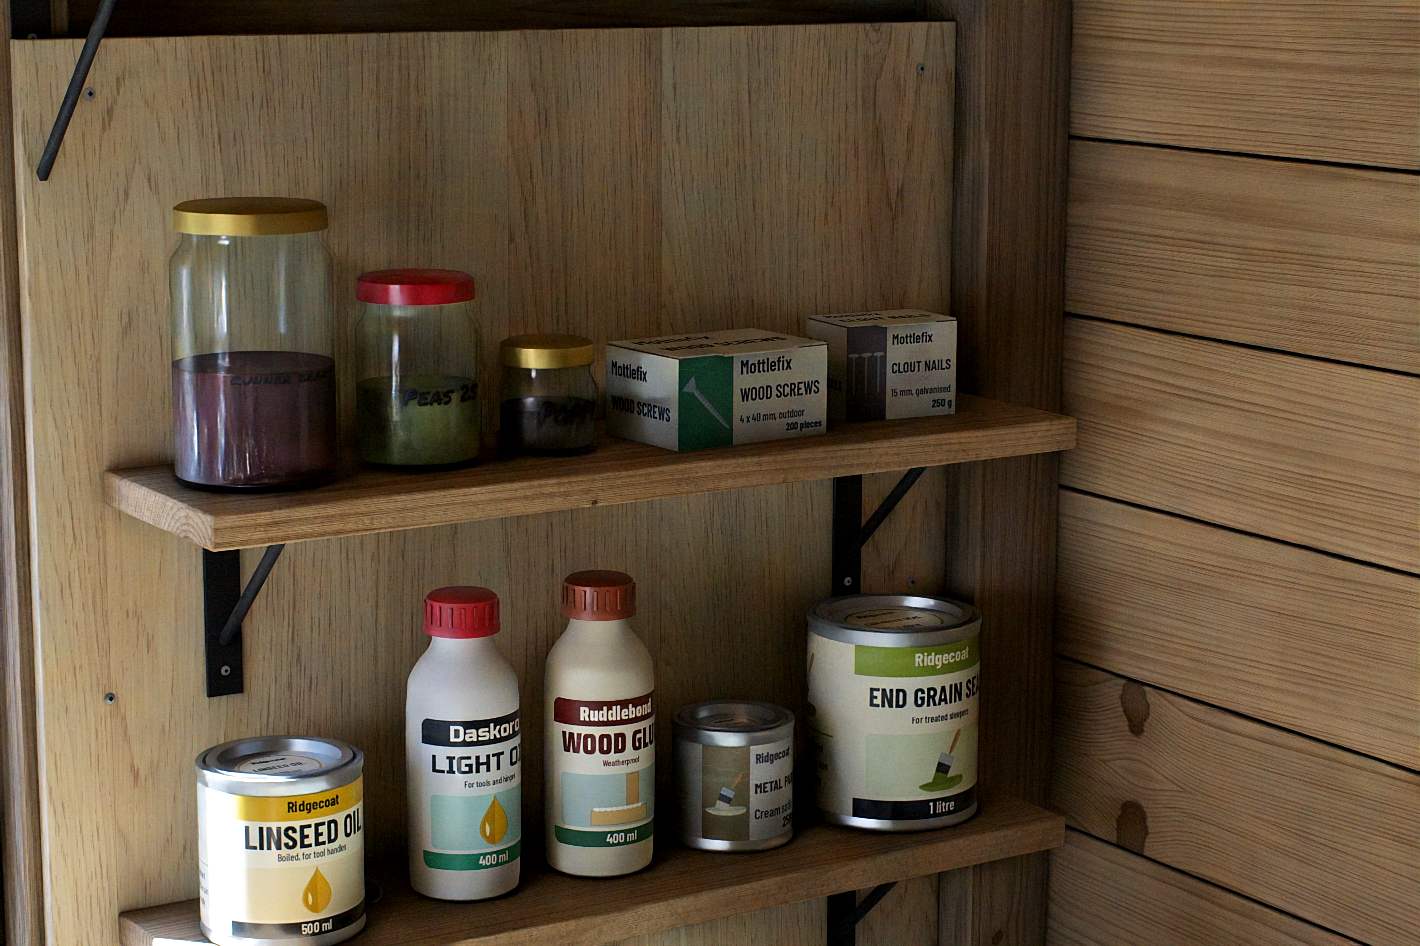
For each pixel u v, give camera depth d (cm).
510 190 178.6
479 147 177.0
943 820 188.2
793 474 174.9
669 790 192.2
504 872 174.2
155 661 170.9
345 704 178.1
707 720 186.3
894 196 194.4
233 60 167.5
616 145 182.2
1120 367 195.5
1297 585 183.6
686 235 186.0
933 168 195.7
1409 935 178.5
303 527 157.9
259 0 176.7
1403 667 176.7
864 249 193.7
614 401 178.6
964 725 188.2
